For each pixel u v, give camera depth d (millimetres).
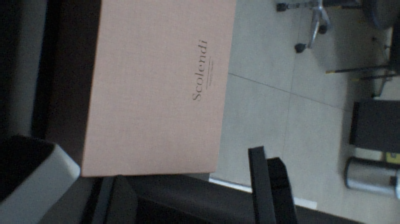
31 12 284
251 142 2008
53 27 297
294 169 2342
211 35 328
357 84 2927
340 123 2762
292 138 2302
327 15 2258
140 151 282
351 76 2840
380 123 2719
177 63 303
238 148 1932
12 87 278
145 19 278
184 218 254
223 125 1836
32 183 219
